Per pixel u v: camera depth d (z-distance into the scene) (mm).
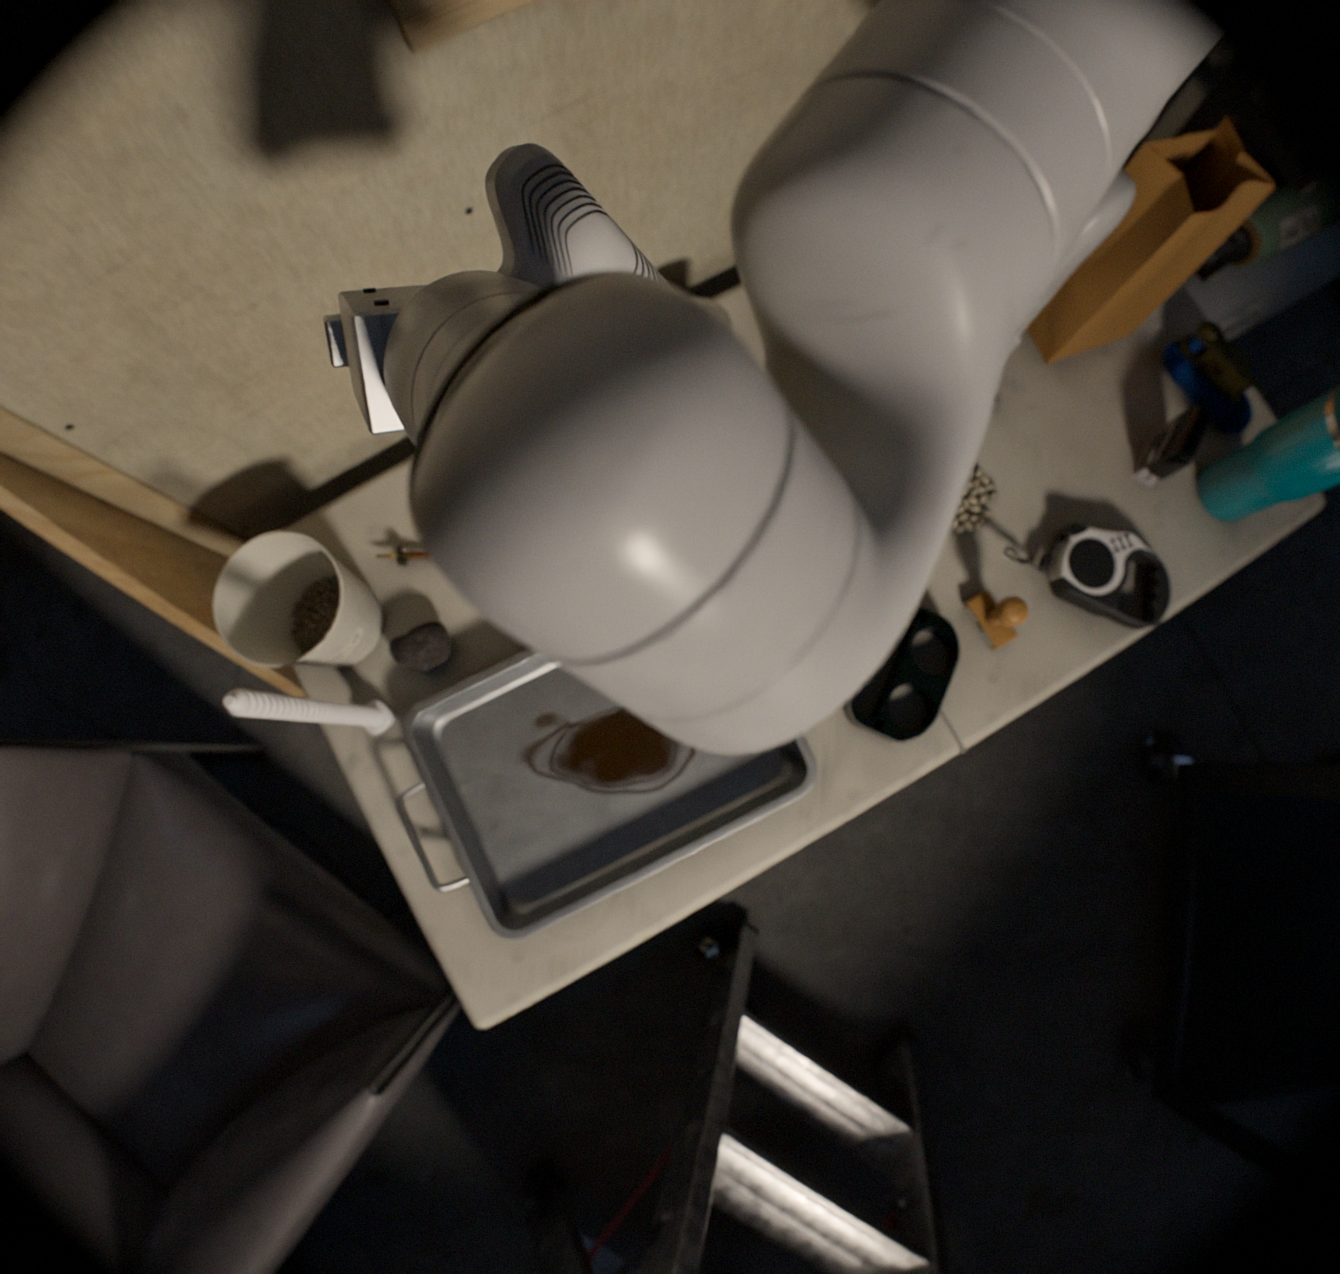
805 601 129
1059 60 124
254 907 1035
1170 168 577
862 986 1444
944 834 1485
